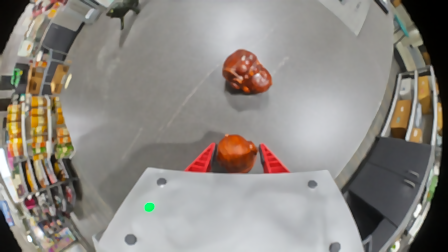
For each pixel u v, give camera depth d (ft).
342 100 0.501
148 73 0.668
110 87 0.729
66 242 5.062
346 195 2.734
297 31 0.512
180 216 0.185
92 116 0.785
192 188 0.238
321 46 0.495
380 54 0.370
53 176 3.765
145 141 0.699
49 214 3.825
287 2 0.495
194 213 0.190
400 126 1.593
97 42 0.752
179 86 0.642
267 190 0.218
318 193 0.187
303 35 0.509
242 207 0.195
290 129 0.568
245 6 0.545
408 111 1.227
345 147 0.514
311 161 0.558
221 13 0.573
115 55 0.711
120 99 0.716
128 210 0.187
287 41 0.531
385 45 0.325
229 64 0.455
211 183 0.247
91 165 0.832
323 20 0.464
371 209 1.552
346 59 0.467
